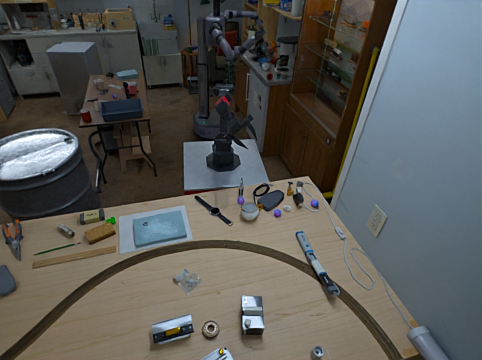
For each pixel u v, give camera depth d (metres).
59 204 2.086
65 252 1.207
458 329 0.871
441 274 0.898
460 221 0.814
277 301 1.068
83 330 0.976
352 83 2.102
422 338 0.940
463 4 0.722
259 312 0.961
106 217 1.357
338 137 2.386
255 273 1.154
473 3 0.700
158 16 4.899
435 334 0.954
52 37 4.199
